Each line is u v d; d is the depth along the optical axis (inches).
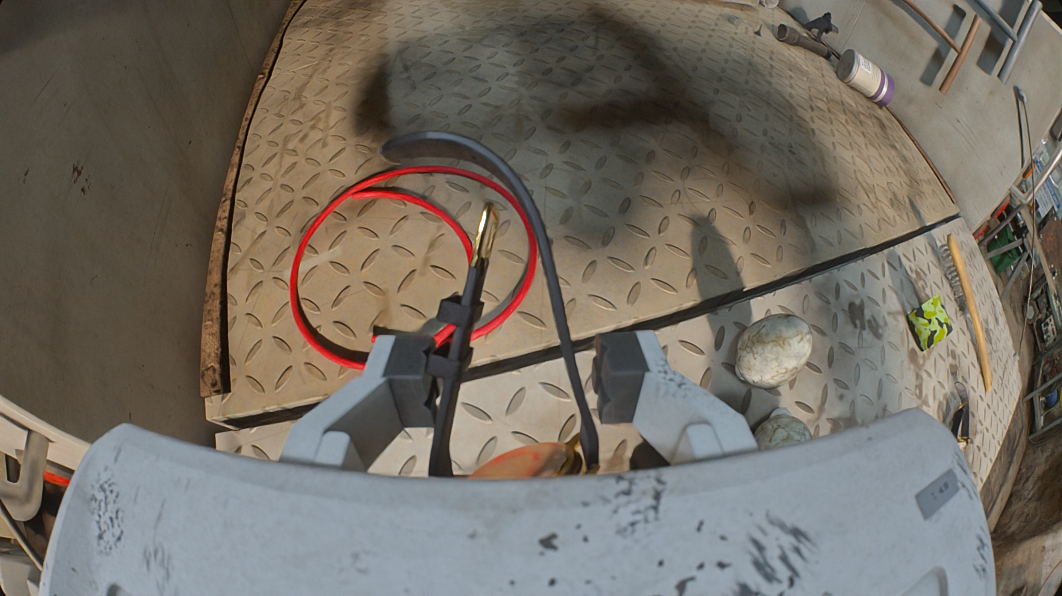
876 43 21.88
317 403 11.33
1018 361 50.12
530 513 2.00
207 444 9.78
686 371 12.07
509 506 2.04
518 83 18.07
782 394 11.81
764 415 11.47
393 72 18.36
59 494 24.36
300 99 17.36
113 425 5.51
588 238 14.09
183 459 1.99
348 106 16.99
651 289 13.32
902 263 15.12
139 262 8.03
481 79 18.16
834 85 23.18
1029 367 49.19
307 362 11.43
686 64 20.55
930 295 14.40
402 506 2.00
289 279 12.68
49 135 3.10
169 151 9.81
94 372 5.25
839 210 16.14
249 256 13.00
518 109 17.08
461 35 20.37
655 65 20.04
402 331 12.14
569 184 15.18
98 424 4.90
